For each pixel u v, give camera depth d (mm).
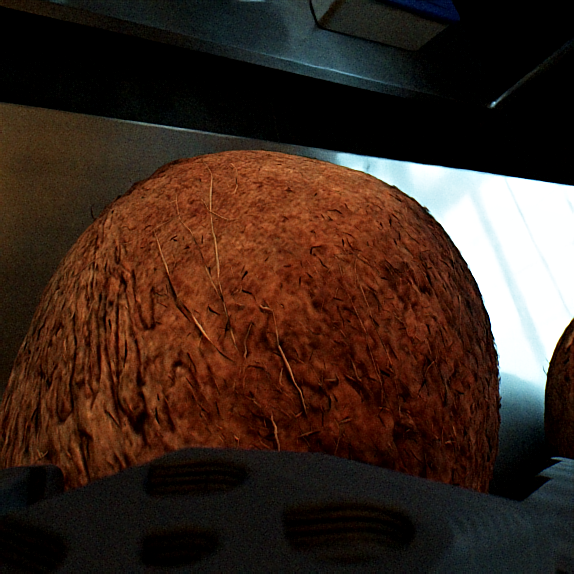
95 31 1299
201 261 111
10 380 120
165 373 97
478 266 311
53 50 1203
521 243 346
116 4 1114
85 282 119
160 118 1244
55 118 227
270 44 1302
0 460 107
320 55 1383
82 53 1240
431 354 109
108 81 1230
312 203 124
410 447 100
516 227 353
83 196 213
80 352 105
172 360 98
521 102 1909
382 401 100
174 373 97
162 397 95
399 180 320
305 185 131
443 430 105
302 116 1505
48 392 105
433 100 1580
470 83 1721
